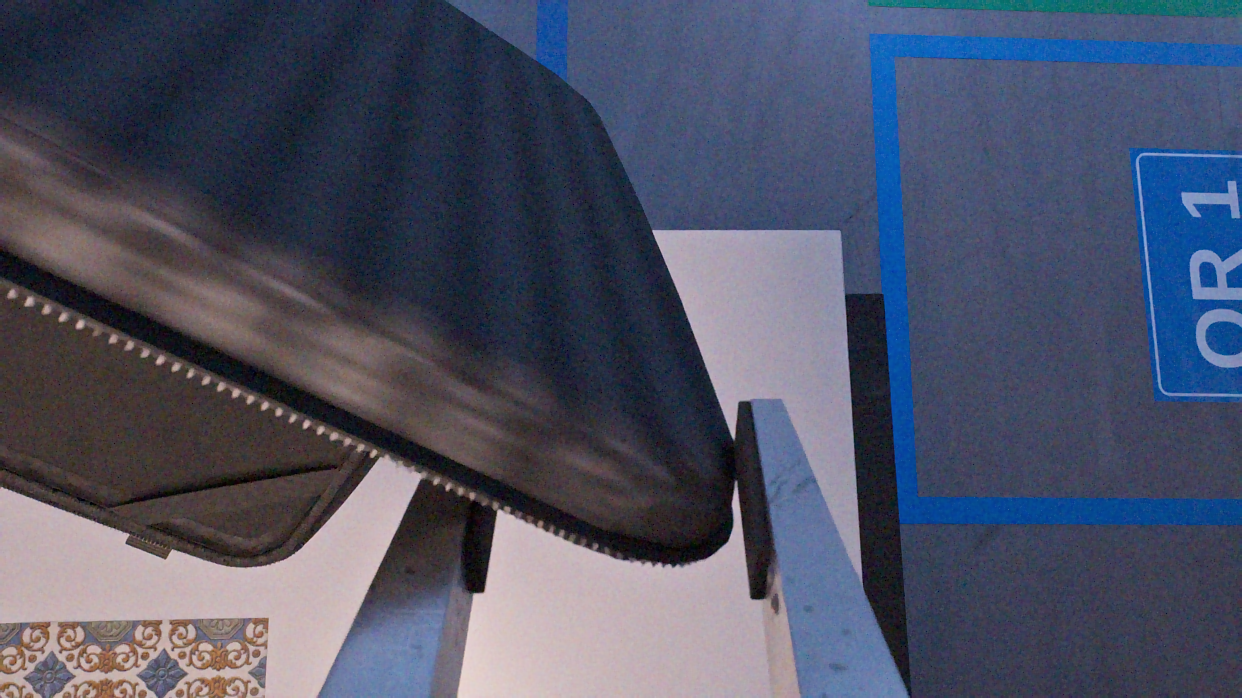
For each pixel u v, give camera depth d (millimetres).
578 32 1639
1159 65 1685
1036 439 1551
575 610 713
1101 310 1597
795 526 138
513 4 1642
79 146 116
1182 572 1523
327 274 127
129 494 457
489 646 705
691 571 723
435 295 139
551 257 183
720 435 164
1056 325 1588
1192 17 1706
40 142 113
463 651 138
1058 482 1539
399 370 127
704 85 1633
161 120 131
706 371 189
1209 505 1545
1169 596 1515
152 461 450
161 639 693
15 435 436
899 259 1594
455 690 132
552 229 198
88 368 424
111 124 122
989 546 1515
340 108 178
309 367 123
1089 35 1689
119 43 143
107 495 455
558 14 1643
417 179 173
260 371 122
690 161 1607
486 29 346
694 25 1653
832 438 747
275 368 122
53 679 685
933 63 1663
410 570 130
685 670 709
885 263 1591
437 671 118
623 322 178
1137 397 1572
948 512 1521
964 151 1636
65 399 431
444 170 186
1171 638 1503
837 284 770
